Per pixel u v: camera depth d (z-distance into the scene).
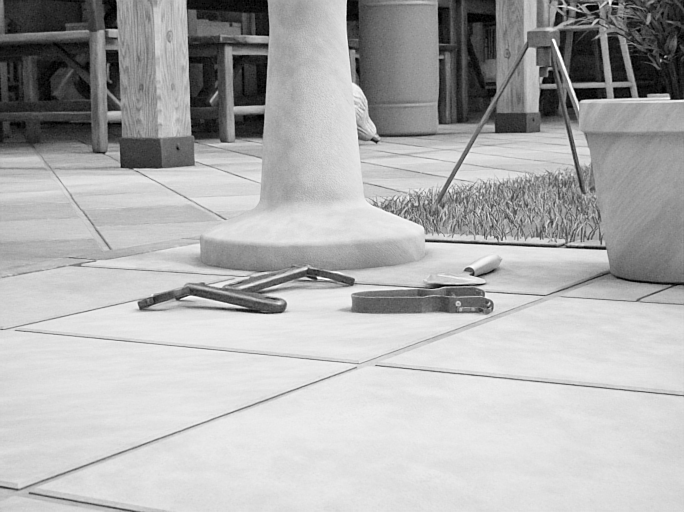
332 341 1.232
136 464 0.839
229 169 3.911
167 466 0.833
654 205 1.508
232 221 1.810
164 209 2.637
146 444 0.898
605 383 1.036
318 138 1.770
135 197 2.949
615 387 1.029
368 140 5.358
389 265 1.736
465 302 1.368
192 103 6.691
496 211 2.453
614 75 11.761
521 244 1.920
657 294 1.461
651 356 1.134
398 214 2.284
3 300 1.518
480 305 1.369
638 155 1.504
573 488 0.770
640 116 1.484
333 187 1.777
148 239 2.106
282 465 0.829
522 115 6.231
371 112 6.137
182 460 0.846
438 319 1.336
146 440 0.900
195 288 1.433
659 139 1.485
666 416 0.930
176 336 1.274
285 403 0.992
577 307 1.388
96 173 3.843
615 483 0.778
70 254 1.938
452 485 0.781
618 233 1.556
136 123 4.040
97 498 0.771
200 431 0.916
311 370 1.105
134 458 0.853
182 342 1.243
